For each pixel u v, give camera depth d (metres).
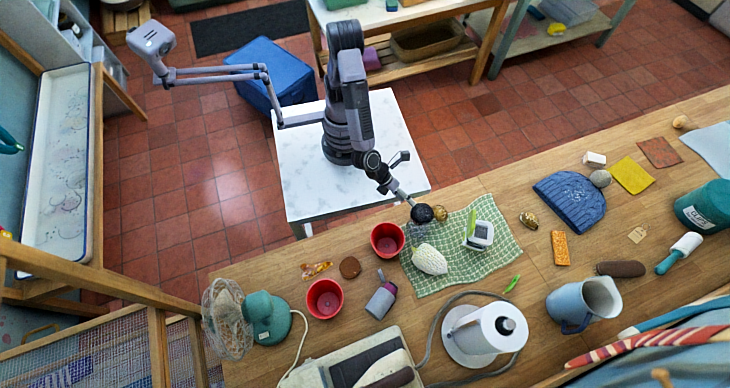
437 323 0.959
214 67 0.960
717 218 1.027
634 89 2.695
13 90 1.762
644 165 1.241
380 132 1.434
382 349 0.850
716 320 0.822
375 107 1.505
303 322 0.957
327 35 0.709
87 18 2.851
